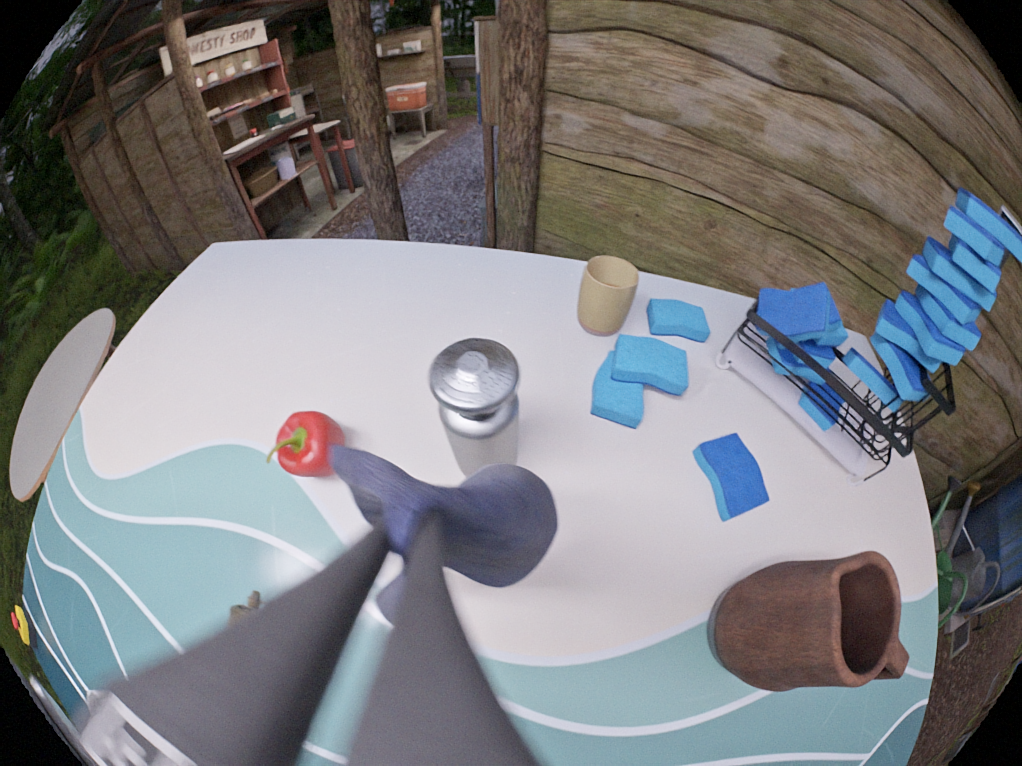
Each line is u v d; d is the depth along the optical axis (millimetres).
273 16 2162
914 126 298
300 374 456
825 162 546
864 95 352
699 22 472
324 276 601
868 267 639
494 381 243
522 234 1205
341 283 585
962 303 151
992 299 118
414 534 86
